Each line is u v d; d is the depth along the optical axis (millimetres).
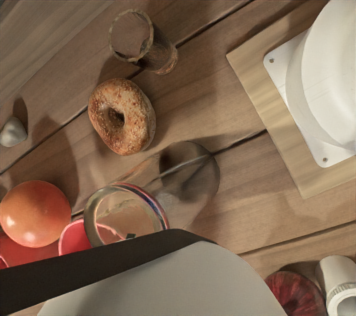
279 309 51
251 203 252
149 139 258
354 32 111
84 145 313
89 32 277
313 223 233
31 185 283
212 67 237
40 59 292
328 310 191
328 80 134
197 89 247
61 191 323
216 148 253
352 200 216
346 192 217
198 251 62
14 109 349
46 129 333
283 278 221
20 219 256
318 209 229
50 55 295
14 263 286
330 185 212
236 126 241
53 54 296
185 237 70
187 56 244
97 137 303
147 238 64
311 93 140
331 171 209
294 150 217
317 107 140
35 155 352
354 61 107
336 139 140
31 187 279
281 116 215
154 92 264
